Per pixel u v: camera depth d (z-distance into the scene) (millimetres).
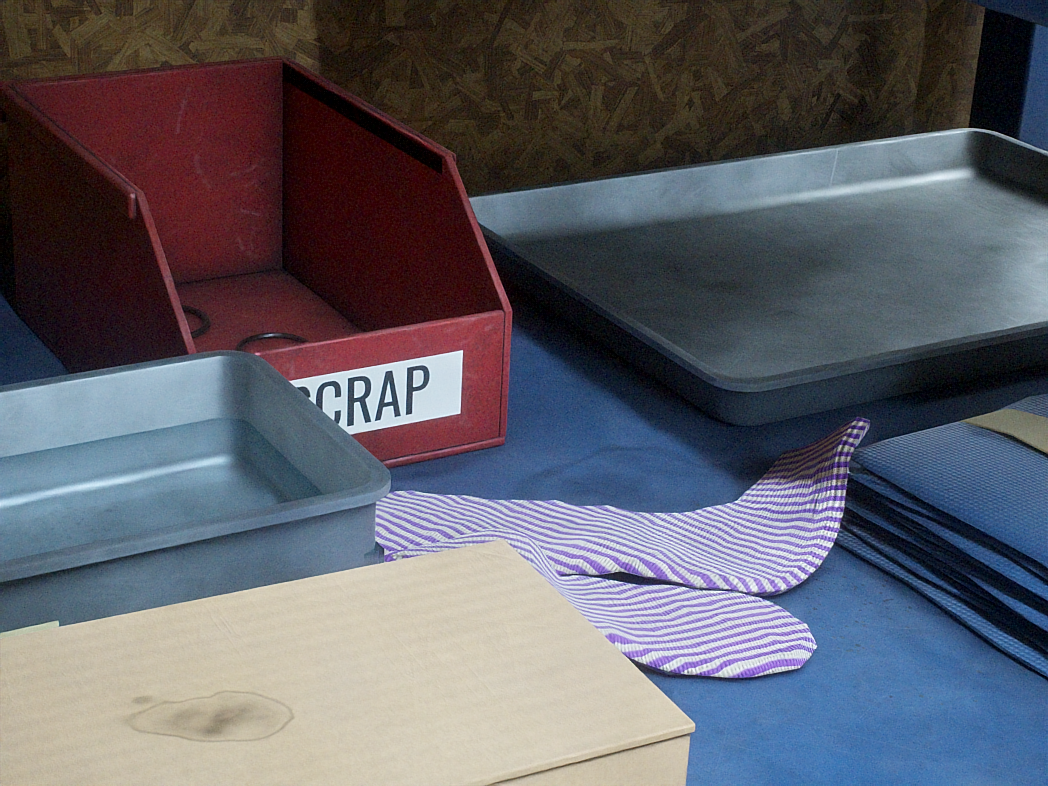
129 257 863
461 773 525
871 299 1106
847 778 688
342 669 568
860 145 1279
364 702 553
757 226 1210
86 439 787
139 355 873
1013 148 1301
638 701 561
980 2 671
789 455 882
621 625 752
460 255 915
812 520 824
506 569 626
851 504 838
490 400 902
